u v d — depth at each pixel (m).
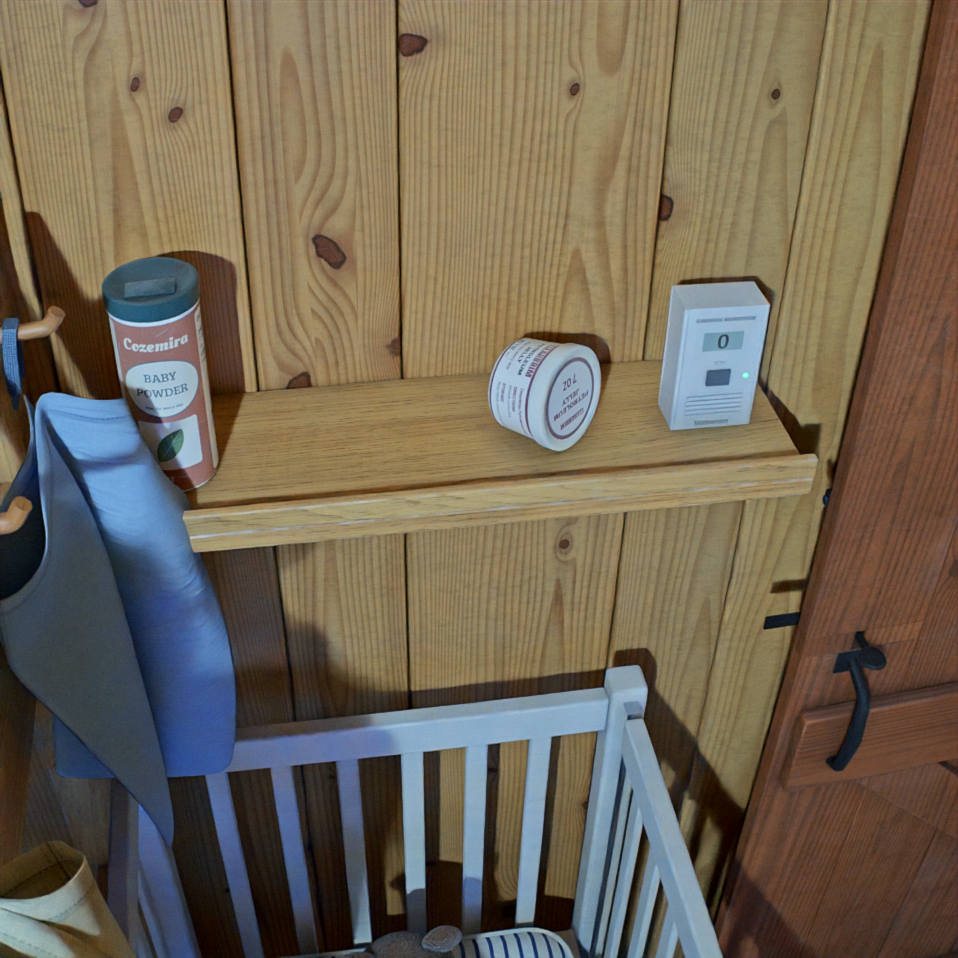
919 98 0.902
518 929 1.603
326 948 1.803
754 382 1.124
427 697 1.486
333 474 1.086
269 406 1.160
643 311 1.198
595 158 1.089
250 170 1.043
